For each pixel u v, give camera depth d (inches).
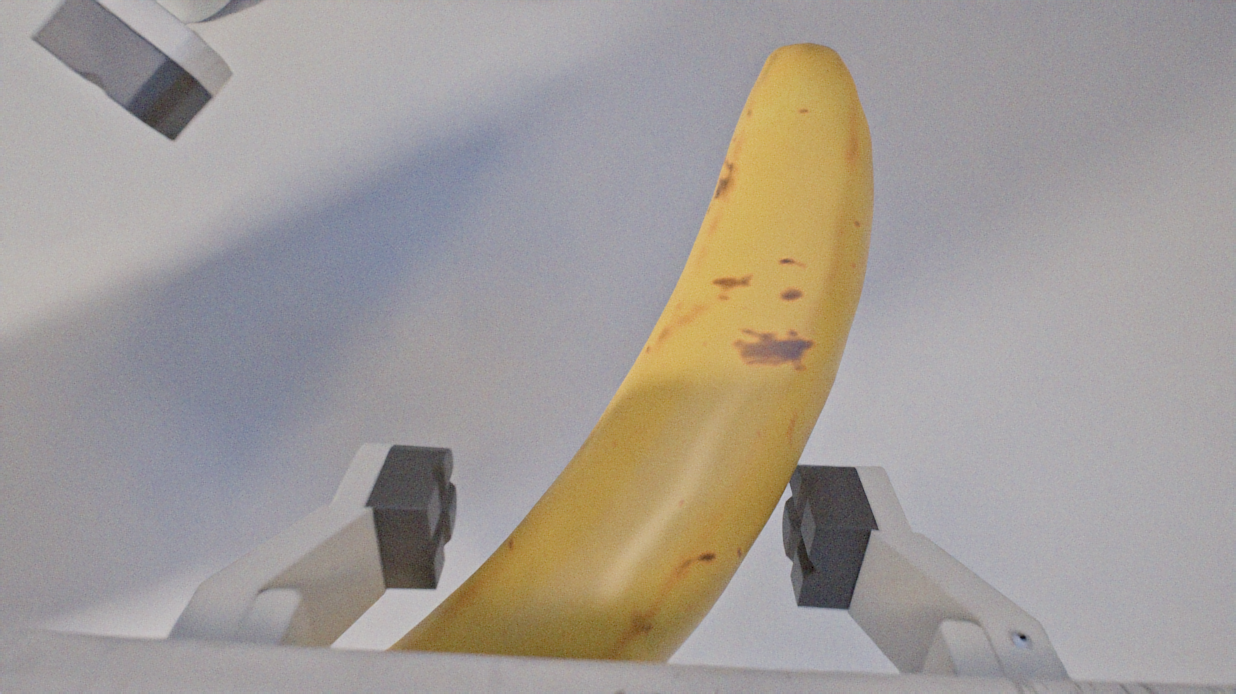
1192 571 11.81
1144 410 12.34
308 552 4.07
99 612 12.29
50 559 12.49
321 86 14.07
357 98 13.99
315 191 13.65
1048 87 13.54
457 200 13.51
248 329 13.17
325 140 13.84
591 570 4.38
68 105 14.19
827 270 4.60
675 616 4.42
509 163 13.62
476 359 12.92
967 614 3.89
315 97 14.03
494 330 13.01
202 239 13.54
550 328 12.98
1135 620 11.70
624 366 12.80
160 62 4.09
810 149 4.76
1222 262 12.79
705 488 4.40
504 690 3.06
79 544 12.53
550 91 13.87
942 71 13.68
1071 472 12.19
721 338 4.57
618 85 13.85
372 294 13.22
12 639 3.18
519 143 13.69
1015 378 12.52
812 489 4.75
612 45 14.02
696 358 4.59
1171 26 13.70
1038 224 13.04
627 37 14.04
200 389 12.99
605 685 3.11
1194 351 12.50
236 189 13.71
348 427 12.76
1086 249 12.92
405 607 12.14
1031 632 3.76
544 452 12.56
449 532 5.12
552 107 13.81
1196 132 13.27
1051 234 12.99
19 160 14.00
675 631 4.47
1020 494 12.15
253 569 3.93
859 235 4.75
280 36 14.31
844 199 4.70
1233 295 12.67
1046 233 13.00
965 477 12.23
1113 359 12.53
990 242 13.00
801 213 4.66
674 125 13.65
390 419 12.76
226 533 12.48
